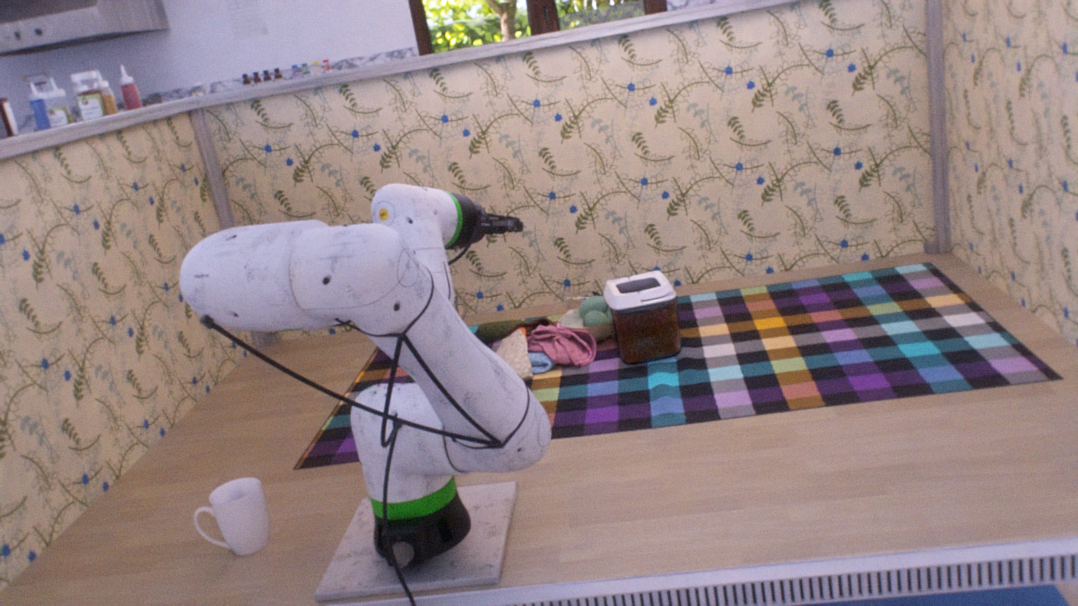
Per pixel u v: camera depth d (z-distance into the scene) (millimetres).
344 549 1470
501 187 2466
